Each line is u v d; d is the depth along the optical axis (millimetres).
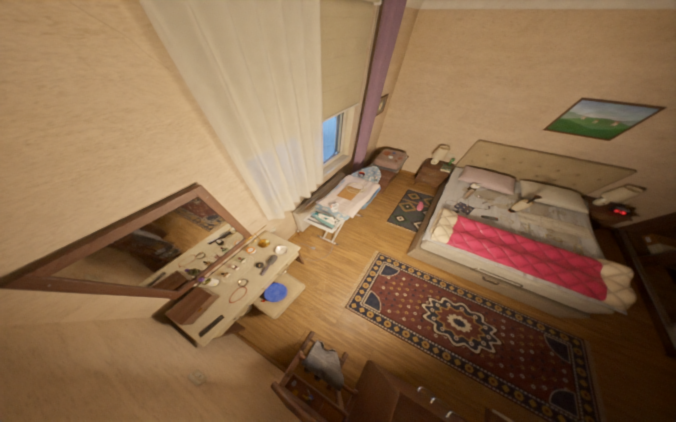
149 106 658
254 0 611
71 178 602
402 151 3311
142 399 685
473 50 1940
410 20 1861
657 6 1344
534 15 1610
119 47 537
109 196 706
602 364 1641
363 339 1743
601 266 1628
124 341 902
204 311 1288
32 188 550
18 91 453
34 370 585
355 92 1732
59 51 467
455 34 1909
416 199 3115
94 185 655
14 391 513
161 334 1113
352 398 964
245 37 688
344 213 1823
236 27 663
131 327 1025
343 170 2732
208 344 1298
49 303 739
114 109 595
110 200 715
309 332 1776
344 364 1615
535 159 2392
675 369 1624
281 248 1650
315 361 1054
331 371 1030
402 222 2755
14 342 630
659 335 1795
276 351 1671
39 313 730
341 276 2169
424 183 3221
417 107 2624
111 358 775
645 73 1585
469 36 1876
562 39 1640
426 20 1925
